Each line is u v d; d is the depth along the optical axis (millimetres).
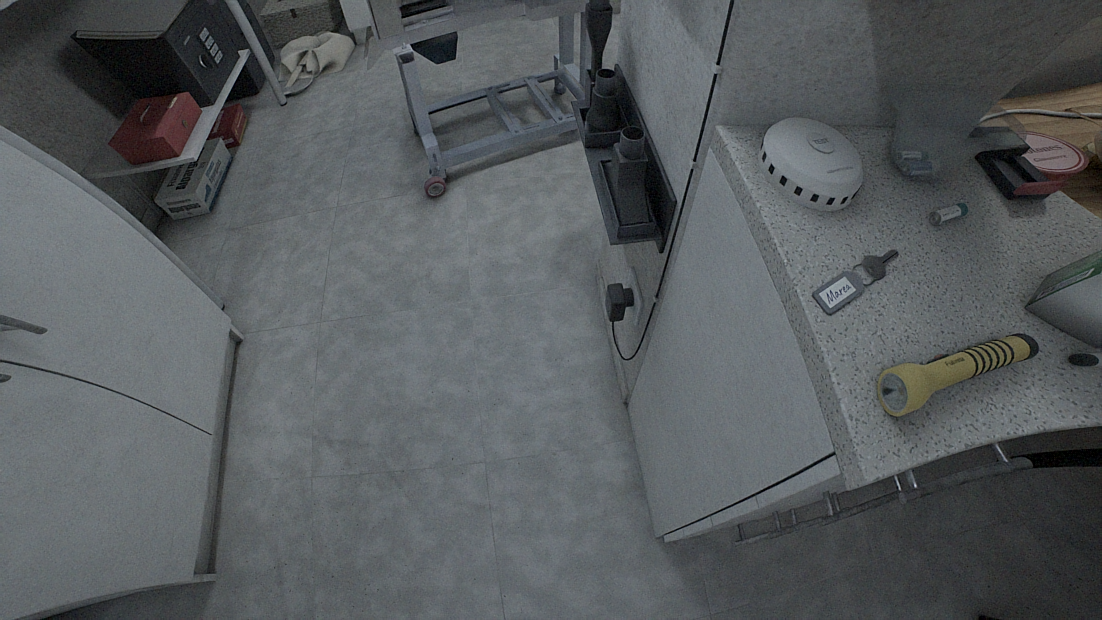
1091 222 400
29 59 1212
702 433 634
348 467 1108
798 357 367
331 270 1409
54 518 652
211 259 1443
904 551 971
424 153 1664
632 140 593
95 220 764
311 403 1191
